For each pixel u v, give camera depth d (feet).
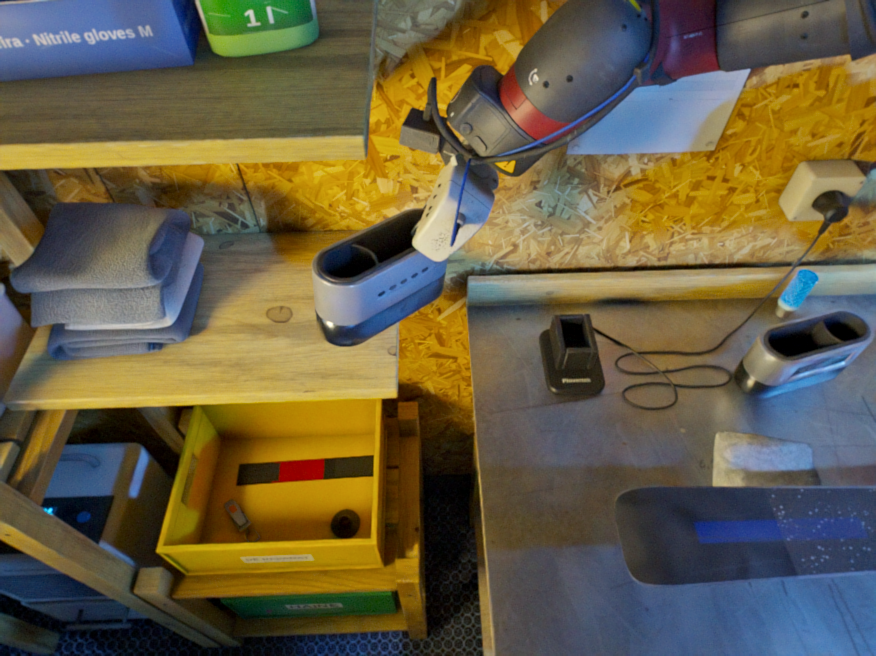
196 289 2.711
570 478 2.696
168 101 1.570
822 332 2.831
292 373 2.477
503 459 2.756
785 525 2.091
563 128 1.733
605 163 2.749
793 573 1.990
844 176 2.688
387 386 2.434
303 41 1.723
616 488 2.665
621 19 1.545
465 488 5.739
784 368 2.720
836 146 2.716
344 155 1.504
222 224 2.971
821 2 1.611
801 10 1.644
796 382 2.875
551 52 1.624
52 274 2.232
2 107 1.558
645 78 1.639
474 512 4.927
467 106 1.806
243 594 3.641
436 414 4.608
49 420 2.906
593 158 2.724
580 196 2.902
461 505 5.648
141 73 1.660
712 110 2.529
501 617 2.339
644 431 2.841
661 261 3.296
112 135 1.476
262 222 2.968
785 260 3.324
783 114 2.572
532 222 3.029
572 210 2.973
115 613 4.694
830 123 2.617
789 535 2.069
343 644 4.926
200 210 2.894
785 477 2.580
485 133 1.845
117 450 4.052
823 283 3.274
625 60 1.587
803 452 2.622
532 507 2.614
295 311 2.686
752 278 3.220
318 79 1.632
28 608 5.101
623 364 3.082
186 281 2.540
